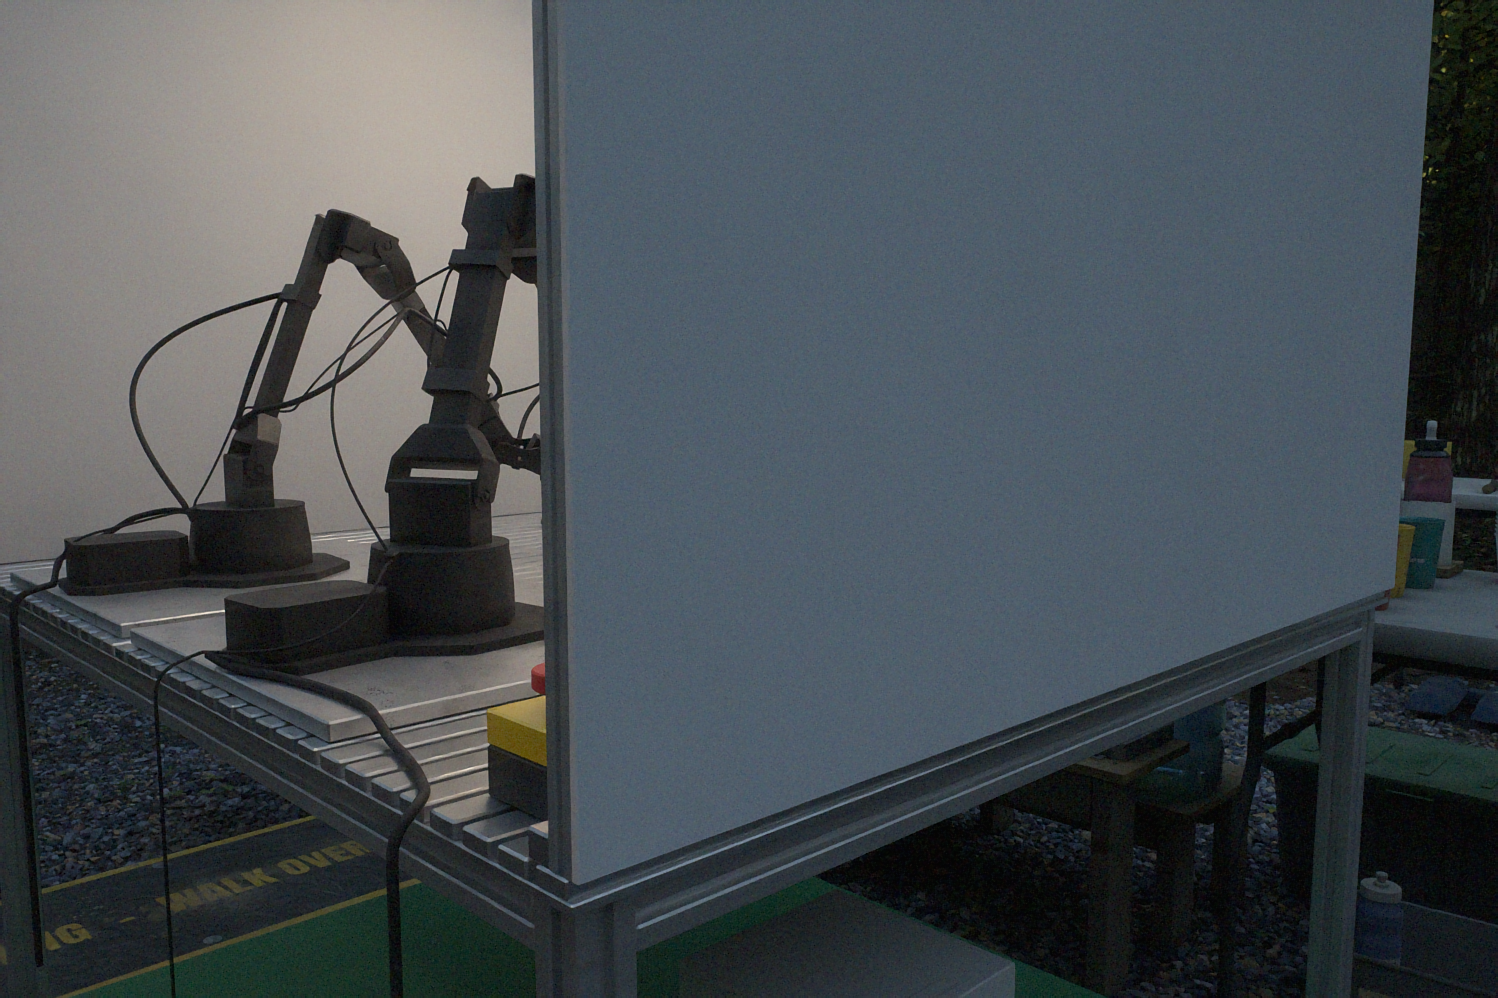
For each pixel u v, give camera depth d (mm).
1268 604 1139
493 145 2016
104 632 1149
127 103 1618
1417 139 1316
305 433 1831
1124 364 907
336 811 799
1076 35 822
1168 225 937
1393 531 1373
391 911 668
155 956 2206
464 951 1786
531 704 707
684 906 655
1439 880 2284
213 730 977
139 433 1383
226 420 1746
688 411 603
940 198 732
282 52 1757
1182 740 2174
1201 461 1013
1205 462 1019
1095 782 2026
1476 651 1603
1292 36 1066
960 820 2899
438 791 712
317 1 1786
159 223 1659
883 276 701
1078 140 835
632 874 617
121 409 1646
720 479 623
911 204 713
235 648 955
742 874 697
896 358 716
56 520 1601
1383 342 1296
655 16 567
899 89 696
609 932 624
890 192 698
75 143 1578
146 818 2917
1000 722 830
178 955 2210
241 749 928
